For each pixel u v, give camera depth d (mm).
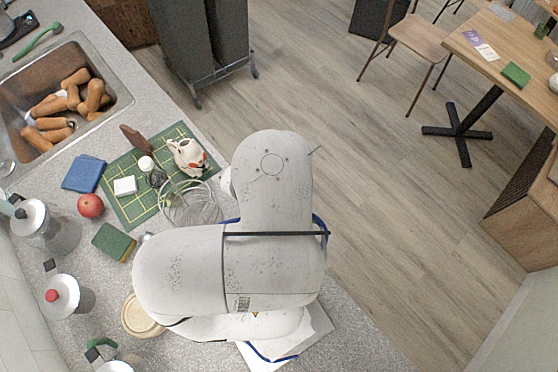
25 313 591
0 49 1048
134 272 239
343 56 2274
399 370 611
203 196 785
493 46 1308
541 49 1330
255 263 231
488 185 1807
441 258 1609
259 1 2573
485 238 1657
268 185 240
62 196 781
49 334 622
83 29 1087
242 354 618
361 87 2137
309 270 234
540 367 916
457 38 1318
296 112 2032
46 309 523
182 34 1557
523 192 1411
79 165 810
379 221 1701
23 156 882
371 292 1533
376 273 1575
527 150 1929
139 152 839
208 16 1718
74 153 840
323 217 1709
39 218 604
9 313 540
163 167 818
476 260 1601
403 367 614
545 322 1113
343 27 2428
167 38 1656
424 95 2117
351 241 1650
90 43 1044
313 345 635
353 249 1631
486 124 2017
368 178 1819
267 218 236
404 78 2186
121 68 987
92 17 1119
